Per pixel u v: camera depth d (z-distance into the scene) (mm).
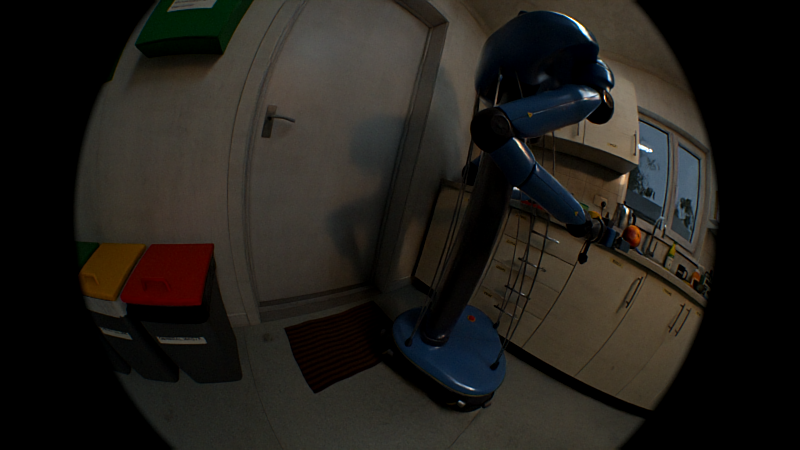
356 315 1008
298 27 471
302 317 867
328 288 1150
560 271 652
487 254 508
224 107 373
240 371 389
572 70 236
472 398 429
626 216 460
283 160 726
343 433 334
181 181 340
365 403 494
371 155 1030
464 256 529
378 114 955
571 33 124
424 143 1033
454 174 1373
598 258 498
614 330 339
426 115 982
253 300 652
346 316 976
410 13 741
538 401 436
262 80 423
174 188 323
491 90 537
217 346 295
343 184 981
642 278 260
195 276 292
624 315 314
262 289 828
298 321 829
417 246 1371
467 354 580
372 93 877
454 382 451
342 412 427
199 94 281
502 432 324
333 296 1121
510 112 265
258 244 759
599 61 139
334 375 588
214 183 442
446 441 332
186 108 265
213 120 363
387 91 927
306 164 808
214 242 490
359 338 844
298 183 814
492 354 577
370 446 300
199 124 329
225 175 465
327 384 532
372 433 360
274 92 572
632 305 288
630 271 341
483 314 849
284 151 714
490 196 471
